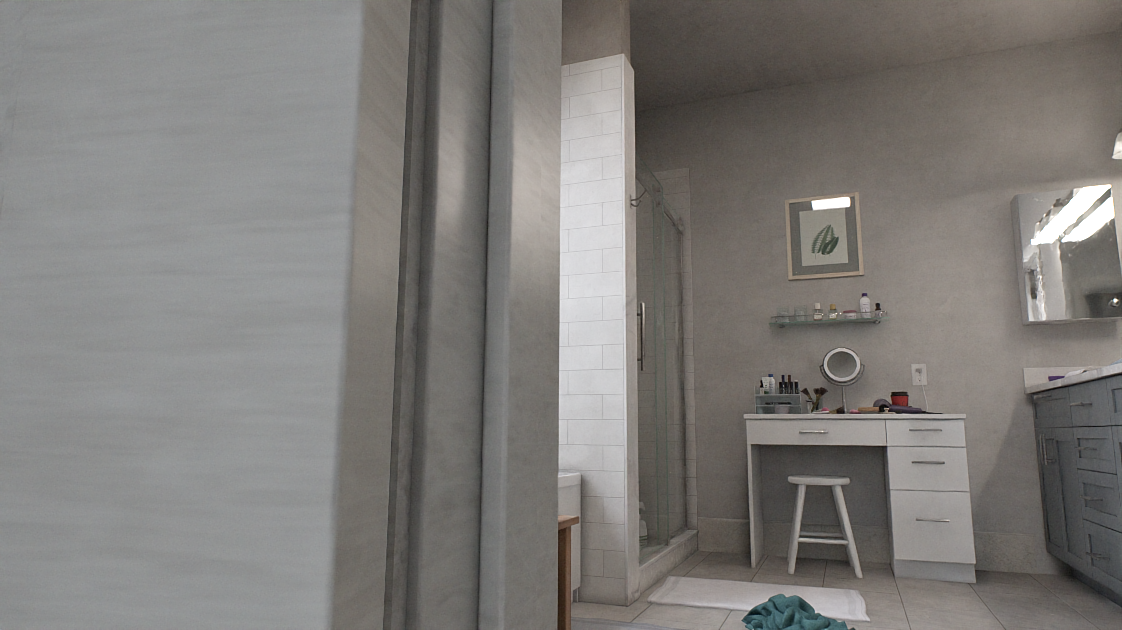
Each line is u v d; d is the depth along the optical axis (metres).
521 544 0.276
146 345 0.197
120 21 0.217
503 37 0.297
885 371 3.844
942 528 3.241
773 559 3.786
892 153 4.000
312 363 0.187
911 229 3.903
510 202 0.284
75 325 0.202
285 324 0.191
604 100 3.099
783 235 4.158
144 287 0.200
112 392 0.196
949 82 3.944
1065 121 3.703
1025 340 3.621
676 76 4.182
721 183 4.346
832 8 3.503
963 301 3.754
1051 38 3.753
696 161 4.428
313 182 0.196
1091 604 2.825
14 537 0.194
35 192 0.212
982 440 3.625
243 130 0.203
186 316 0.196
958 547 3.206
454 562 0.250
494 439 0.270
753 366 4.109
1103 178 3.601
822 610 2.668
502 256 0.281
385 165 0.215
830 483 3.424
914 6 3.482
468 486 0.262
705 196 4.372
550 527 0.331
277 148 0.200
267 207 0.197
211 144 0.204
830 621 2.230
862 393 3.870
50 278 0.206
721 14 3.560
